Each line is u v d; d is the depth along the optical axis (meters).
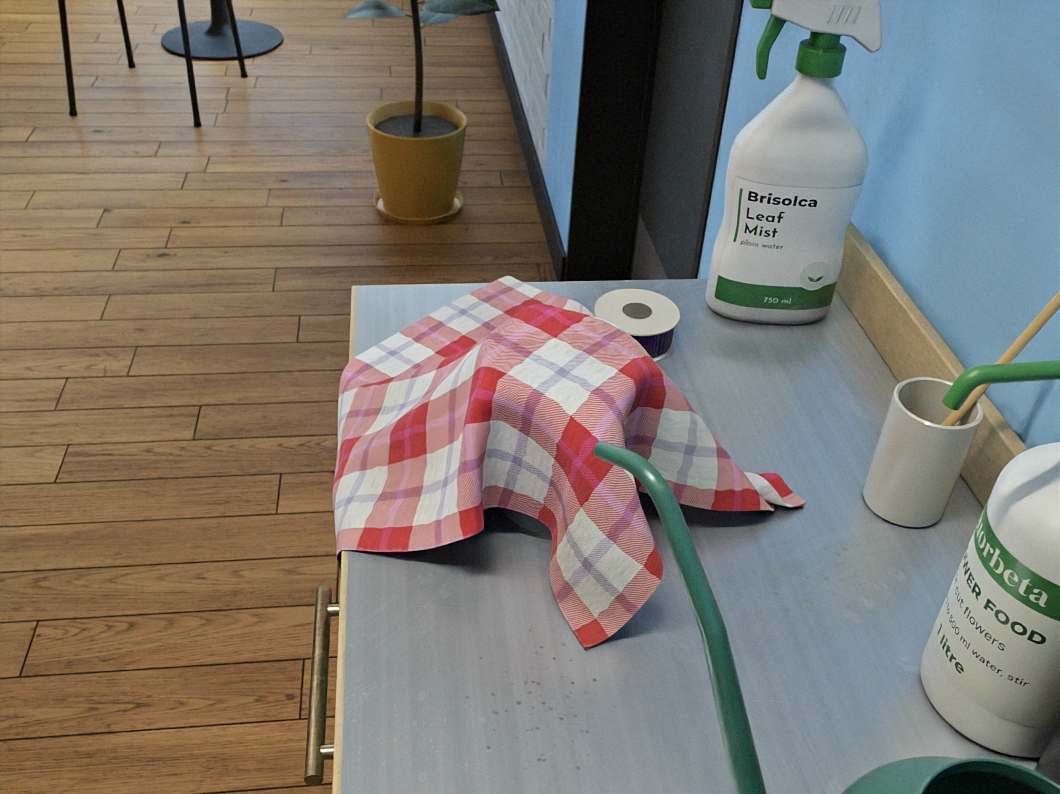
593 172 2.372
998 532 0.490
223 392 2.188
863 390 0.796
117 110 3.354
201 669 1.619
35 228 2.709
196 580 1.766
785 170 0.779
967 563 0.521
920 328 0.770
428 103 2.865
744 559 0.645
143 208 2.827
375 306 0.858
